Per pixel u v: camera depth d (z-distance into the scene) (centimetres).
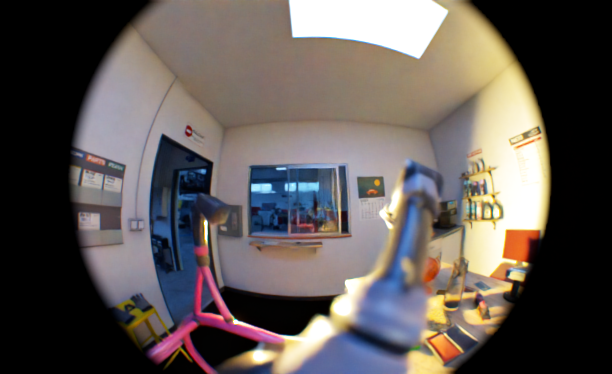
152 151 73.3
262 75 115.7
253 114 182.1
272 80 124.8
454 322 13.2
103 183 25.2
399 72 101.4
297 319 113.6
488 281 17.5
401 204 20.5
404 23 45.4
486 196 87.4
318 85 136.6
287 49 87.9
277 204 1220.1
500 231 56.7
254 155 197.7
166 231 172.0
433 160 196.5
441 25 32.3
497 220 60.0
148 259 54.5
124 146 42.2
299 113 190.0
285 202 1221.7
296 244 162.4
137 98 43.8
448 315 17.5
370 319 6.5
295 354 5.7
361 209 182.4
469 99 93.2
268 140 201.9
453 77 76.8
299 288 161.4
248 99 149.5
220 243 172.8
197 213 30.9
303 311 130.4
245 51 82.3
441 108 136.0
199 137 144.1
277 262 169.4
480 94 71.2
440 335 11.7
